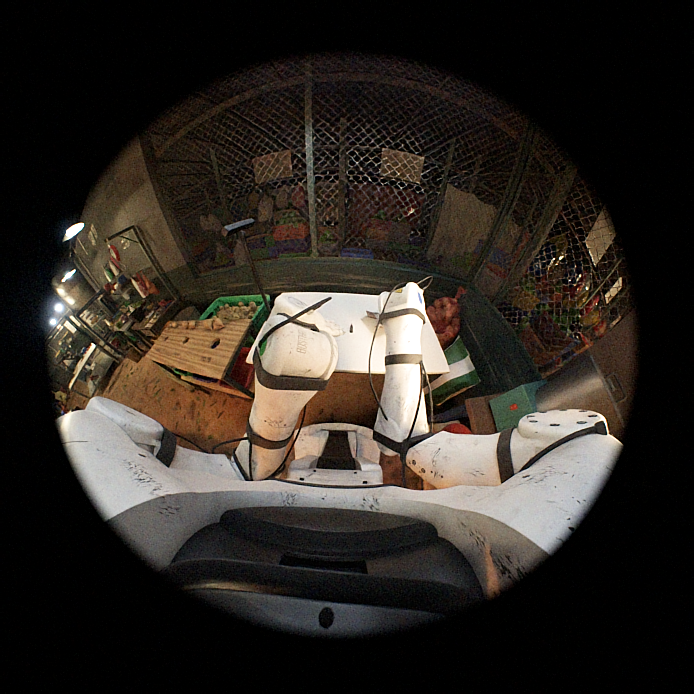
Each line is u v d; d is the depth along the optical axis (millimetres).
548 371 1265
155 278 822
